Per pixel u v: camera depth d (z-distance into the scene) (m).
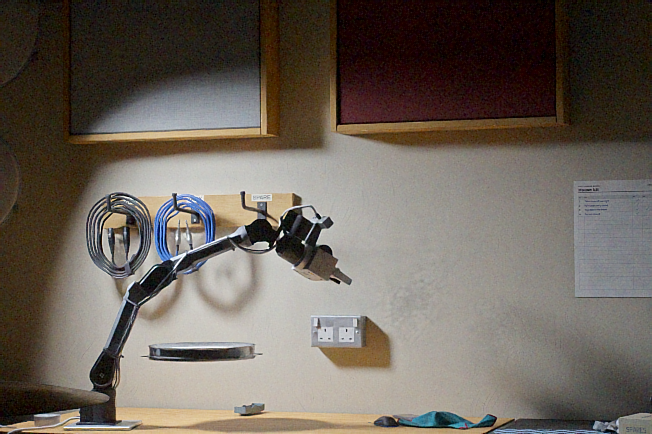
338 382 4.147
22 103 4.490
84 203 4.416
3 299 4.500
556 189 3.957
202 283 4.287
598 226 3.917
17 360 4.481
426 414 3.806
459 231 4.041
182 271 3.838
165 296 4.324
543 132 3.971
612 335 3.902
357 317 4.088
